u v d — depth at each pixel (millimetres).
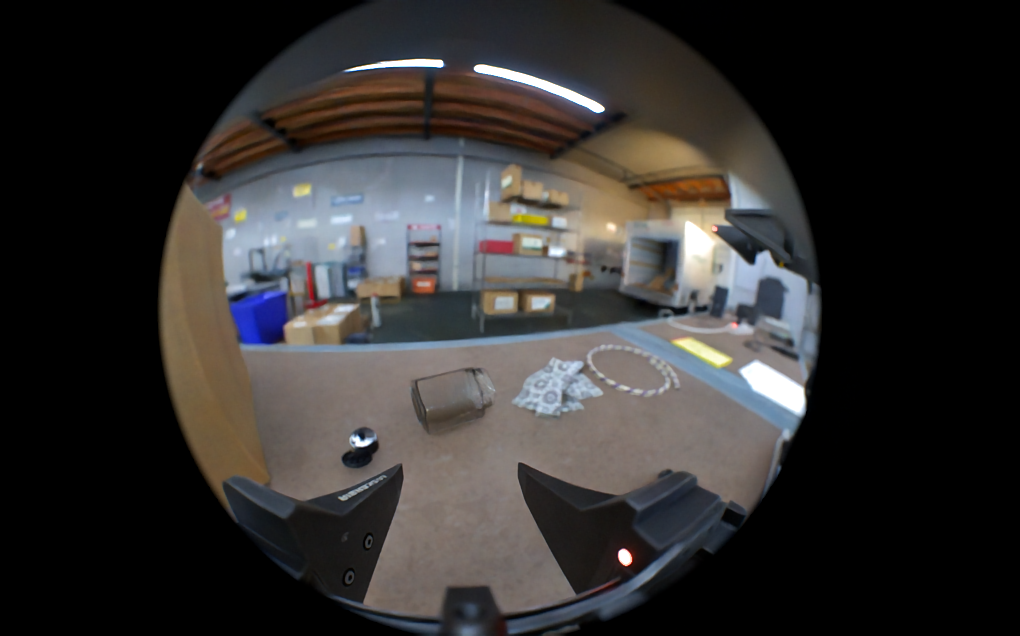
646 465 172
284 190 3714
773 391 186
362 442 189
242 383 169
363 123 3308
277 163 3219
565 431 252
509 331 3045
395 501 67
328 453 174
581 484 168
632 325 709
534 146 5167
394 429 240
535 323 3429
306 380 297
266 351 353
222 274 167
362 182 4491
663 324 720
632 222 4710
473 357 458
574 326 3340
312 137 3315
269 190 3498
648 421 245
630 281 5447
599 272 7394
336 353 413
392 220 5046
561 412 289
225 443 65
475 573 83
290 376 294
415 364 412
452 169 5089
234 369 151
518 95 3035
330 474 149
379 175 4578
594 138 4097
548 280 3200
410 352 460
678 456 168
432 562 89
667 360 429
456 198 5256
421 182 4973
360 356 416
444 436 241
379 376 355
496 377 385
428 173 4948
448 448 222
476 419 277
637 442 212
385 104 2888
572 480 175
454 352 476
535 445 231
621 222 7123
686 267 3511
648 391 306
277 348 381
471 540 114
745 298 1807
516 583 73
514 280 3168
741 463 104
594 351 481
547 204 2887
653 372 380
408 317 3443
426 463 197
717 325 713
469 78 2529
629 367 410
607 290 7481
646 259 5458
